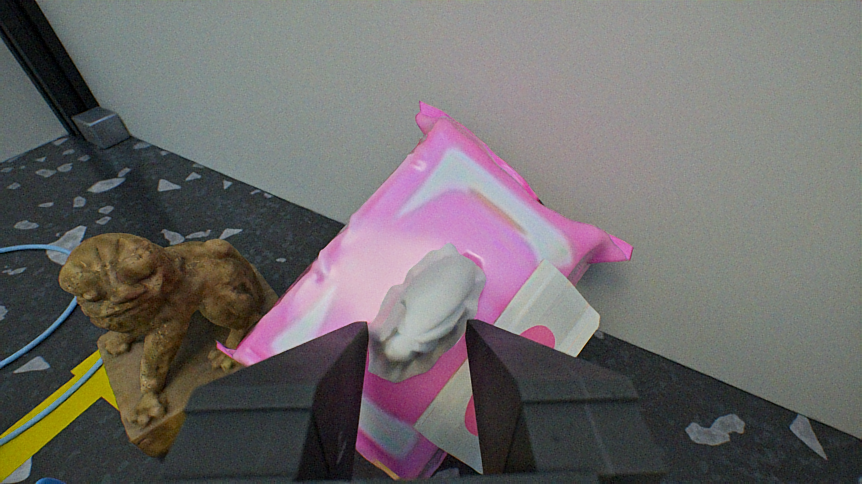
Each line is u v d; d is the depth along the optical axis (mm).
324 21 285
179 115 461
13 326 341
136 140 549
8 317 347
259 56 338
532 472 78
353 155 359
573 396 85
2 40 470
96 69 487
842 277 224
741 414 297
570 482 70
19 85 497
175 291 244
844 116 182
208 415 81
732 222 235
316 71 318
